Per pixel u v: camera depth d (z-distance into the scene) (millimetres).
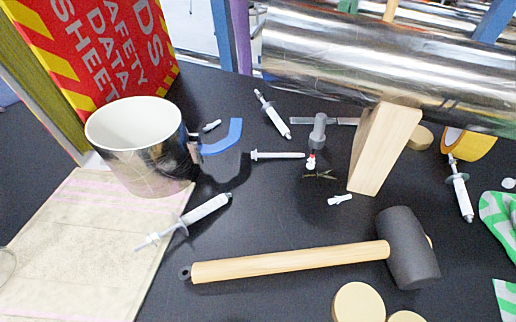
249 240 336
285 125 468
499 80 263
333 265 329
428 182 443
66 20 264
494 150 523
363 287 298
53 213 321
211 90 530
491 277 346
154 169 310
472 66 263
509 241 370
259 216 360
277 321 281
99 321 257
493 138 410
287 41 272
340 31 267
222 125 467
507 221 402
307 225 360
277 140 461
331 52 271
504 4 669
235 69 1002
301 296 300
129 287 280
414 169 458
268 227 351
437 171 463
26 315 253
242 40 784
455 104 281
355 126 515
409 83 275
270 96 543
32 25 230
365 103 311
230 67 971
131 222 326
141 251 305
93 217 324
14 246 291
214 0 799
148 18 418
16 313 253
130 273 289
